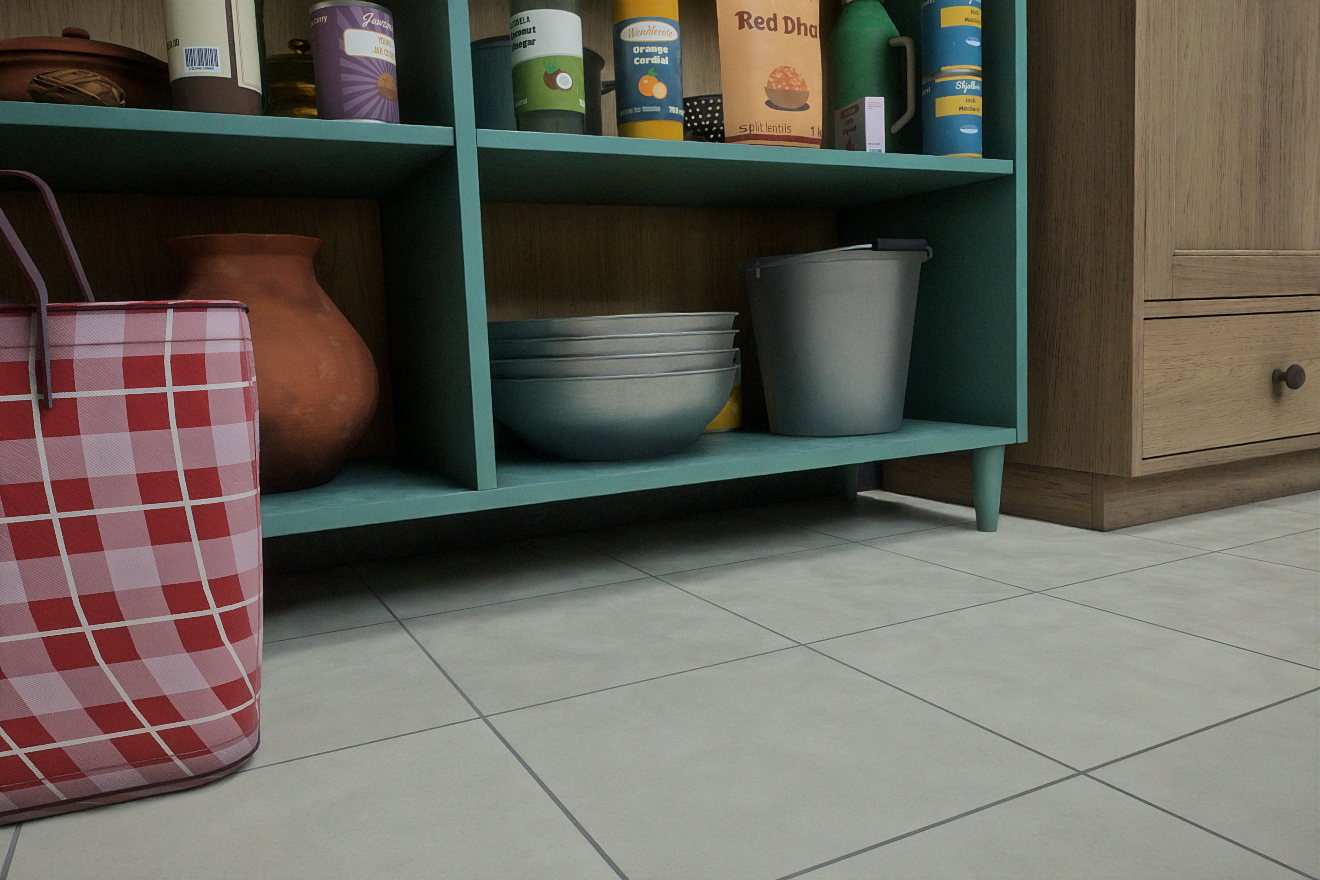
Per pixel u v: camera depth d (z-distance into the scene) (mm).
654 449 1132
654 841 550
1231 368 1296
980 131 1247
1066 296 1280
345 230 1230
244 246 952
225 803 617
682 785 616
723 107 1108
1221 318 1278
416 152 941
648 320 1054
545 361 1059
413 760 669
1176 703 711
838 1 1534
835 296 1232
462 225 925
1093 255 1238
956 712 712
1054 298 1298
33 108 764
